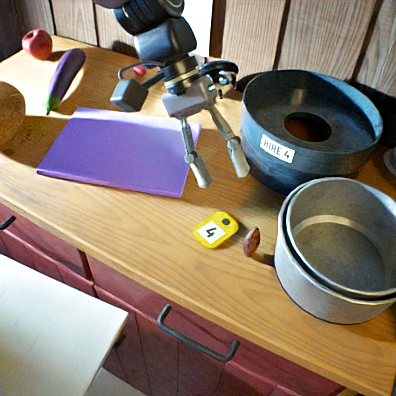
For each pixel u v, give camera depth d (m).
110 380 1.212
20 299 0.605
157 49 0.374
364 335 0.429
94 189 0.558
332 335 0.428
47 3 0.854
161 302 0.549
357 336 0.428
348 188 0.484
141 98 0.345
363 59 0.607
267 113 0.607
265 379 0.568
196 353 0.626
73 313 0.598
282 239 0.416
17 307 0.595
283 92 0.652
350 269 0.465
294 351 0.415
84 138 0.616
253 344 0.495
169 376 0.820
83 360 0.548
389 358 0.410
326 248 0.485
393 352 0.415
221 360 0.493
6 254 0.832
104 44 0.867
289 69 0.632
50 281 0.633
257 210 0.550
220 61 0.679
